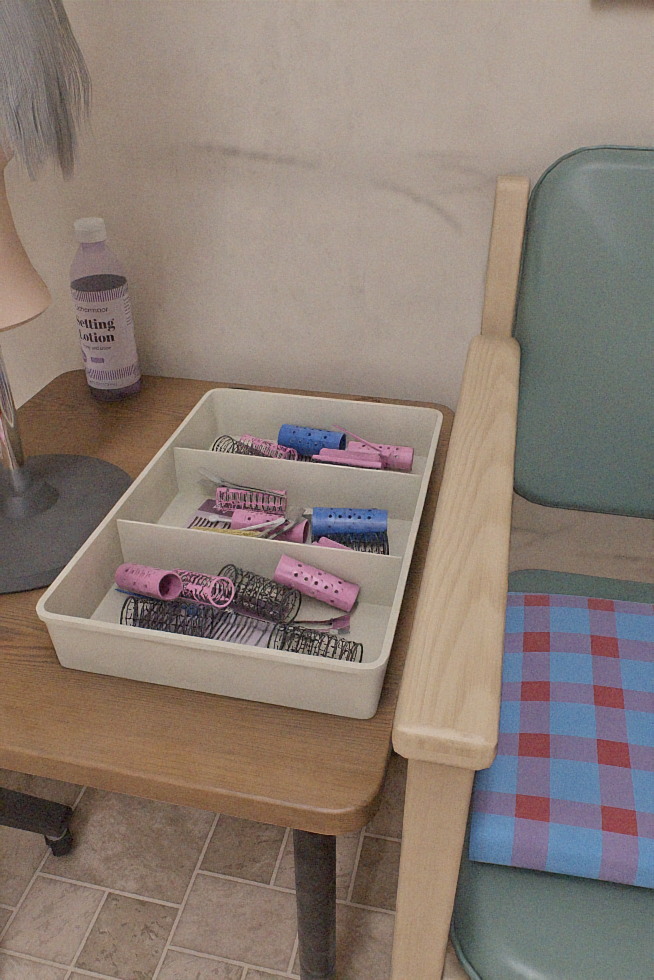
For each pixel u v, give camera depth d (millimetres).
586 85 737
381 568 602
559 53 728
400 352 925
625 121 746
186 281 935
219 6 768
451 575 477
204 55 796
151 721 527
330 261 884
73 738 515
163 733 518
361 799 477
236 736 517
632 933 524
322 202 851
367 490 711
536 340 775
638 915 534
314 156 827
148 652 534
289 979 912
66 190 905
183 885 1009
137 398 934
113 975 914
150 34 796
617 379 764
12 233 581
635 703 646
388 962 929
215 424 840
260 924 967
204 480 729
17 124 493
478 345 776
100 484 741
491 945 522
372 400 904
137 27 795
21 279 586
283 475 723
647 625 725
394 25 745
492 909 541
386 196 833
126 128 852
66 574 570
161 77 816
